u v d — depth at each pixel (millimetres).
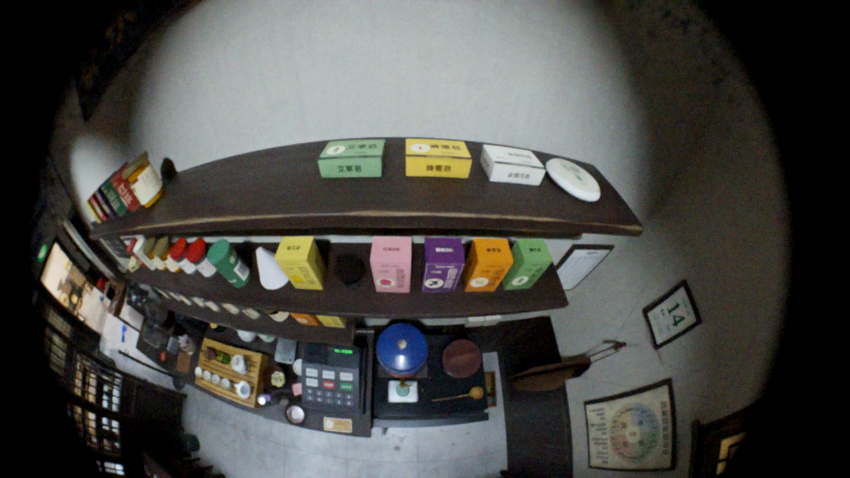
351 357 924
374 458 1292
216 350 967
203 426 1095
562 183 286
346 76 280
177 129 268
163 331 891
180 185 303
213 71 208
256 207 247
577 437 655
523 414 1247
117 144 192
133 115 171
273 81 263
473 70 275
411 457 1314
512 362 1593
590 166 376
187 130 281
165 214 244
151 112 200
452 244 445
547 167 315
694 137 220
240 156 350
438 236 594
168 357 829
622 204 296
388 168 300
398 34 230
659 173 363
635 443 302
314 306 478
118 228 221
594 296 818
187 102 232
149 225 226
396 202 254
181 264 442
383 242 443
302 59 244
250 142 348
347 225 254
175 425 870
